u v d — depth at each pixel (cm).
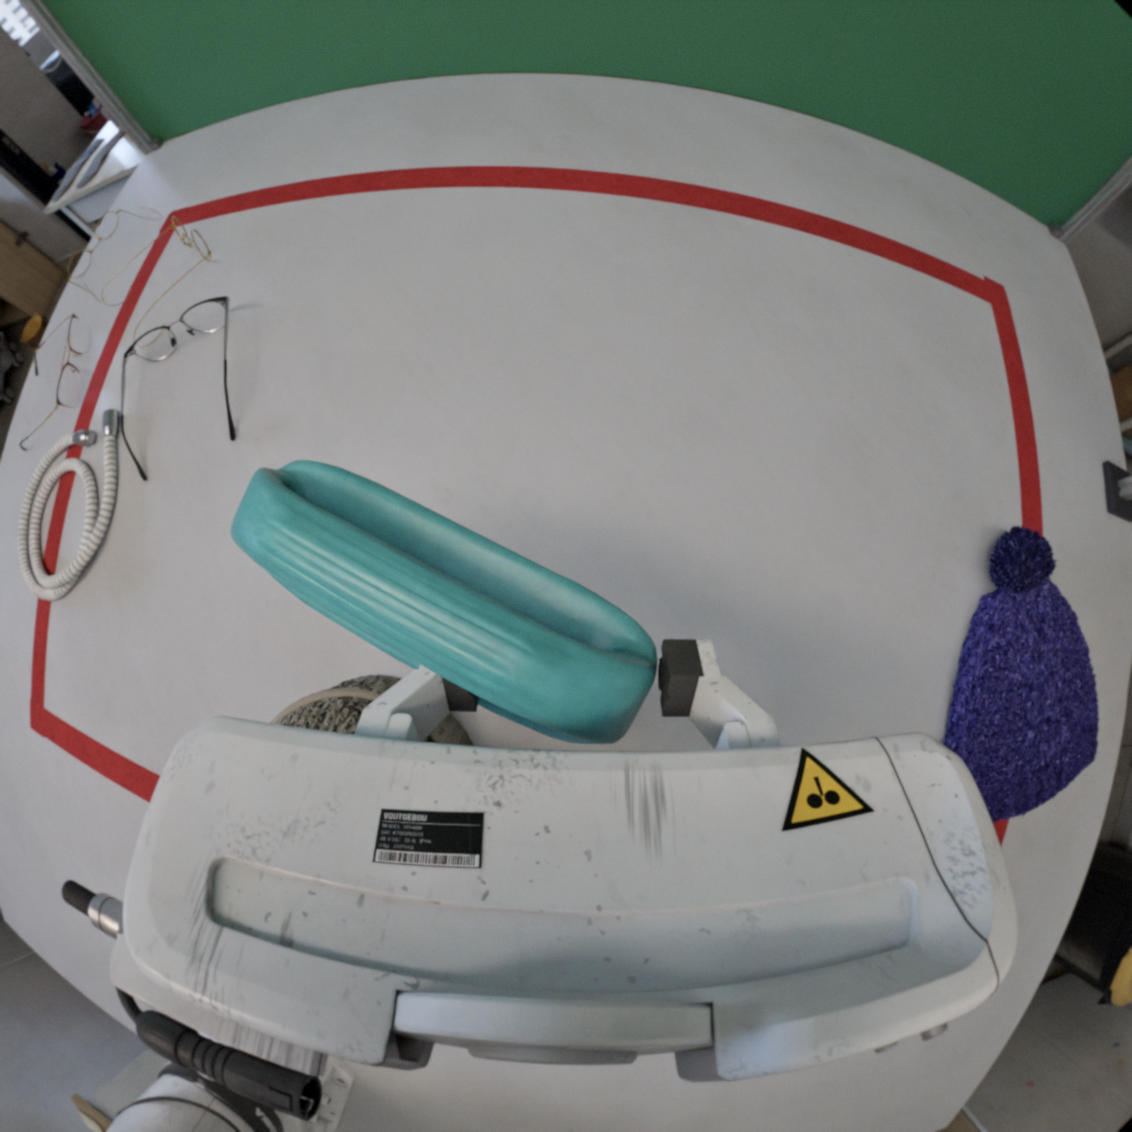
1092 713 31.3
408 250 42.0
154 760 37.4
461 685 13.2
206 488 40.2
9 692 39.1
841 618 36.4
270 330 41.8
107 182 58.7
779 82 39.6
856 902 7.9
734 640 36.7
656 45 38.7
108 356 43.3
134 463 41.1
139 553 39.9
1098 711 31.7
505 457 39.0
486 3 34.3
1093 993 64.9
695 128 43.0
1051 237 40.3
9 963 70.0
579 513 38.3
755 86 41.4
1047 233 40.4
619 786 10.4
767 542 37.4
